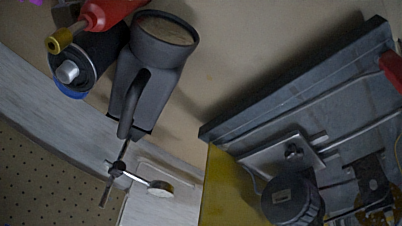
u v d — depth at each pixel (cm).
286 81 27.4
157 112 30.4
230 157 42.1
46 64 35.0
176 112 41.6
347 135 33.2
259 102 30.5
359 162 38.0
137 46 21.4
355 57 21.3
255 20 25.1
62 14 23.5
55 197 28.3
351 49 20.7
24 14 25.7
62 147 35.6
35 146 29.5
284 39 26.5
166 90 26.7
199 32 27.8
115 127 47.7
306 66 25.5
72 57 19.4
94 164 39.4
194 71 33.3
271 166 40.0
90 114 44.0
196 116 41.8
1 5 23.6
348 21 21.8
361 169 36.7
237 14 24.9
